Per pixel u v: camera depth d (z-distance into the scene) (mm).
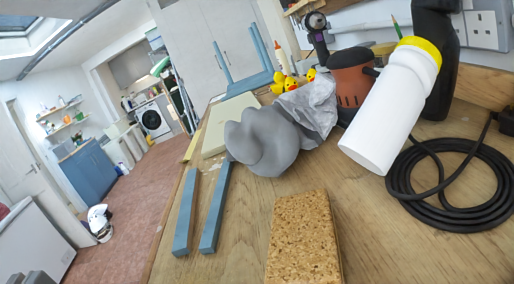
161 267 261
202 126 809
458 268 122
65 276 1639
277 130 333
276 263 180
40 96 2647
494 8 159
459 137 243
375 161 223
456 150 224
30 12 1262
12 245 1210
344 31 661
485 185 165
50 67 2855
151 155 4133
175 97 3120
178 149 3767
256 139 351
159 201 2367
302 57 1269
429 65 213
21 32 1790
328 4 663
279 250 192
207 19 1870
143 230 1961
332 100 414
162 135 5303
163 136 5157
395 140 222
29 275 116
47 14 1495
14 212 1354
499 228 123
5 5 929
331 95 424
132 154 4109
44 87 2763
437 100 269
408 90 217
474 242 130
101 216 2103
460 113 284
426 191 190
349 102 367
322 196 232
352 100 360
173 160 3374
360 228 209
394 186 227
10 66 1809
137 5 2692
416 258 152
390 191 219
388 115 222
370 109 238
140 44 4712
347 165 307
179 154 3512
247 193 344
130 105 5001
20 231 1349
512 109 177
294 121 388
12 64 1810
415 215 183
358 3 537
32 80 2516
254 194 335
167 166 3246
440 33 223
